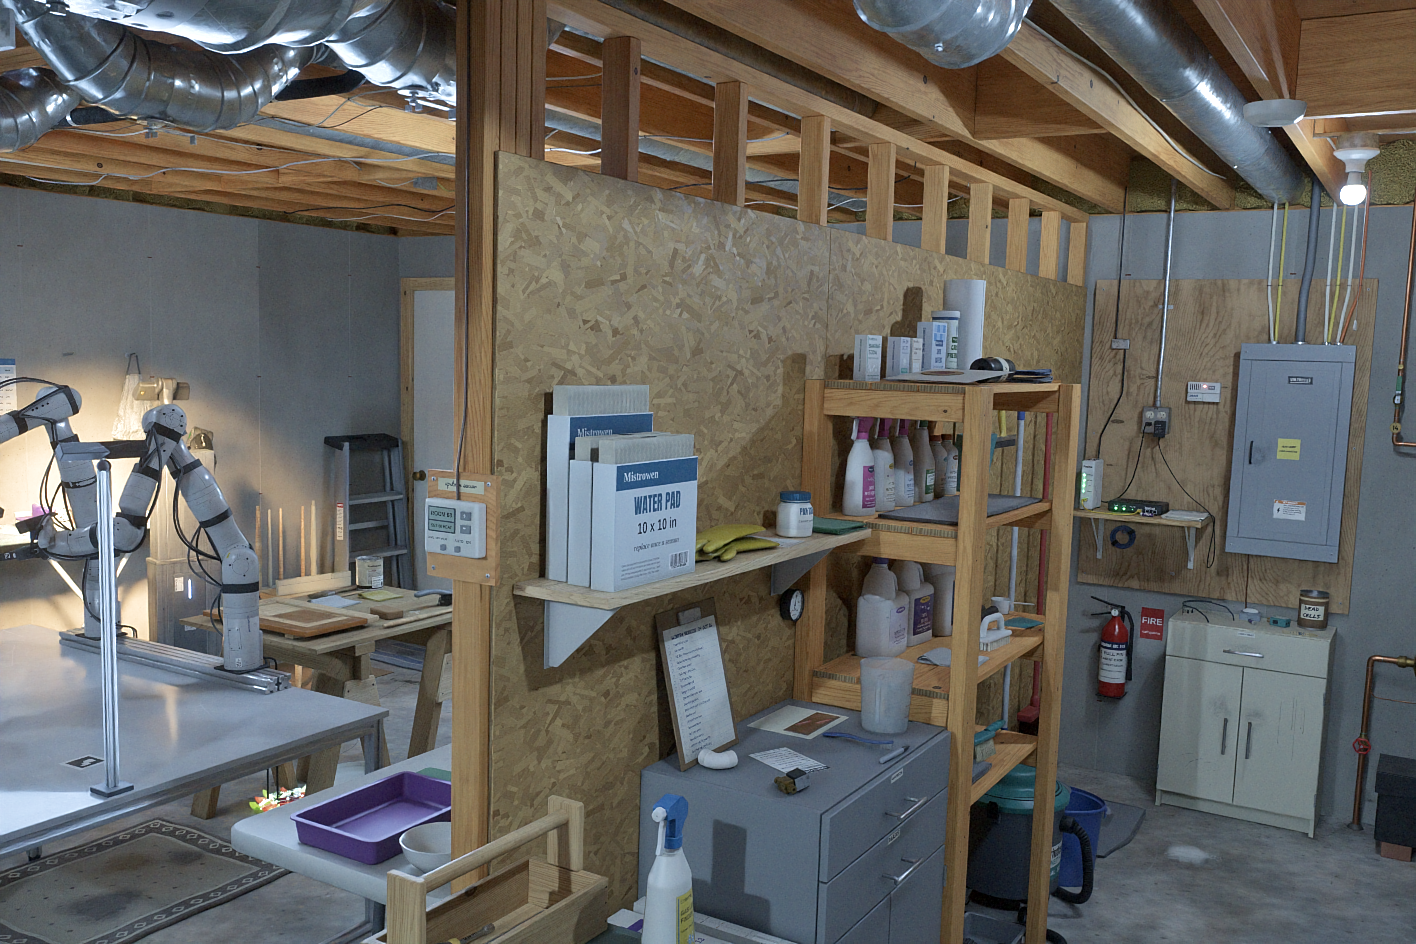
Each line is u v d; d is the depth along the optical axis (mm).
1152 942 3661
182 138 4027
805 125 2963
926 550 2830
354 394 6880
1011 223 4349
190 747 2808
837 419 3110
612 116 2280
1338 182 4127
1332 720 4710
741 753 2574
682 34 2592
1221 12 2119
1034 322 4472
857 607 3145
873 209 3321
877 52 2834
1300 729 4492
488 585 2038
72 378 5470
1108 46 2412
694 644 2553
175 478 3223
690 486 2190
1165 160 3683
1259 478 4644
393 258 7043
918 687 2871
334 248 6671
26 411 3372
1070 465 3397
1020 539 4551
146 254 5726
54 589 5481
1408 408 4493
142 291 5724
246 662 3304
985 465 2773
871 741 2626
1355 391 4562
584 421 2098
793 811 2280
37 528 3013
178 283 5881
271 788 4698
